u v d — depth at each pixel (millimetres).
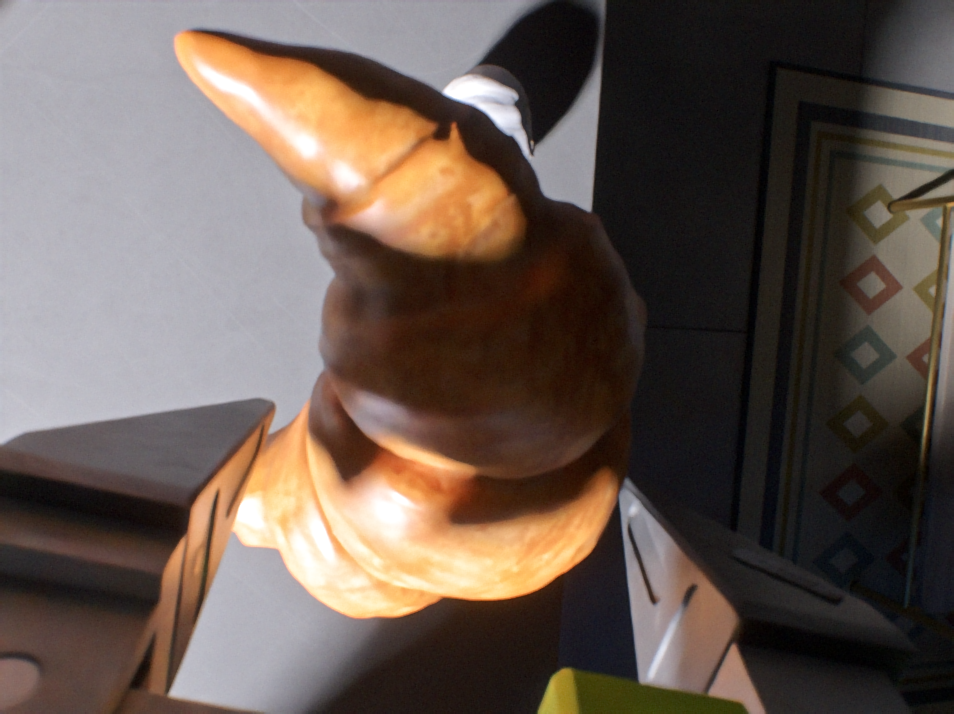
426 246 105
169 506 94
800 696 97
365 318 112
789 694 96
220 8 317
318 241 113
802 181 1330
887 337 1408
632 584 143
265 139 104
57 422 312
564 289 109
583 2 360
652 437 1294
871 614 113
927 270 1421
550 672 383
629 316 119
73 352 312
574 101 363
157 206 316
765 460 1355
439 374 107
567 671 83
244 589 339
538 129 359
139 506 94
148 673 92
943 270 1275
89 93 306
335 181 105
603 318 113
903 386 1428
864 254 1379
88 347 313
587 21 361
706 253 1295
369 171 103
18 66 298
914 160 1393
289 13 324
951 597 1314
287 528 156
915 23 1376
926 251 1417
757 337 1330
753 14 1283
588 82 364
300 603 346
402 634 360
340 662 353
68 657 80
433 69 343
